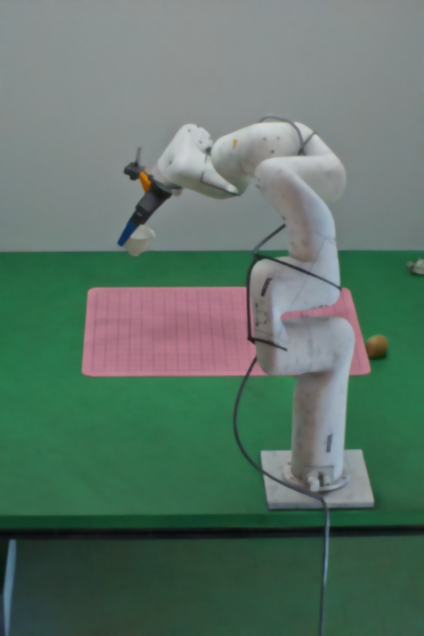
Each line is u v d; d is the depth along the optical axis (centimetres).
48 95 394.1
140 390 345.0
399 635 378.6
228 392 344.3
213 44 389.8
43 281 394.8
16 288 391.1
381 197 407.0
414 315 378.6
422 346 364.1
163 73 392.5
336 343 295.3
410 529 305.9
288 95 395.5
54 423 332.1
